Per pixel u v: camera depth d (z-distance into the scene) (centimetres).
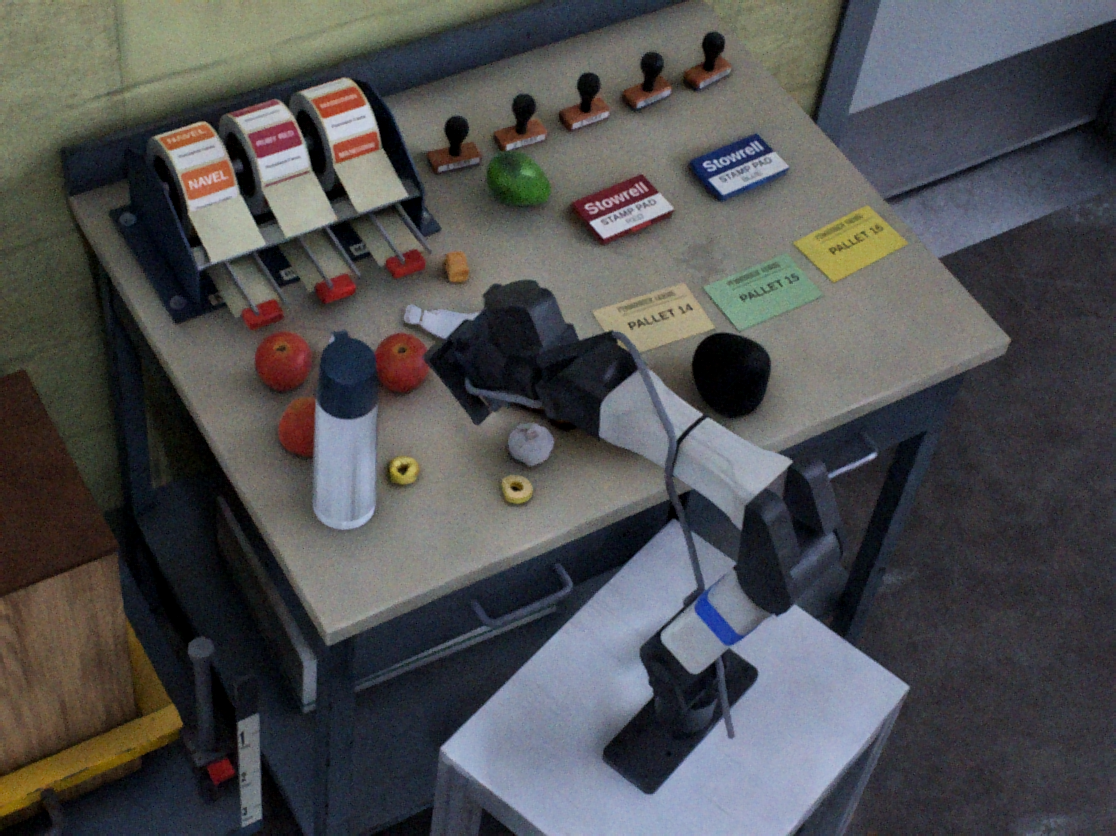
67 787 232.2
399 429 229.3
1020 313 375.5
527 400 194.9
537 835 207.8
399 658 227.9
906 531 340.6
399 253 235.8
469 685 281.0
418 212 245.4
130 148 237.9
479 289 244.1
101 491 297.8
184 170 232.4
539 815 207.0
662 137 264.2
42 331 265.9
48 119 239.5
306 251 234.9
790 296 248.3
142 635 258.6
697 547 230.4
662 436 184.9
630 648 220.9
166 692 239.5
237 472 223.2
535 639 286.8
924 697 320.1
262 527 220.0
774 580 181.4
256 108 239.7
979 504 345.9
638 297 245.6
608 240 250.5
